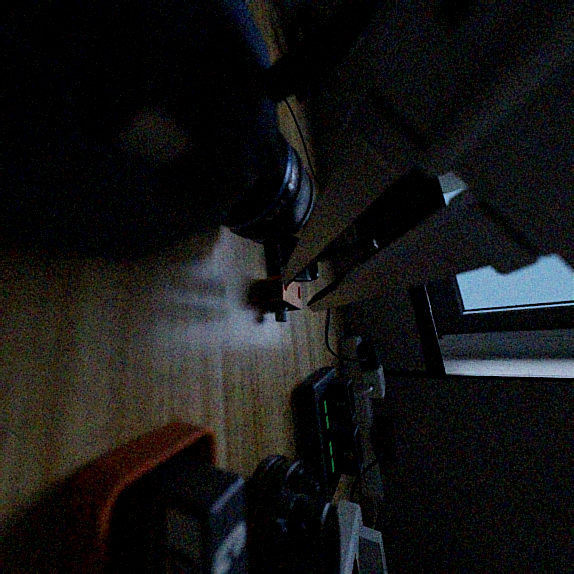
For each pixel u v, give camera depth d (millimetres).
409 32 51
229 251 171
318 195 490
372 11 59
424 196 301
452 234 86
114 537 77
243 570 66
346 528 227
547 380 332
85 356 83
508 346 488
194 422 118
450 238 87
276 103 82
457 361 477
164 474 77
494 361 449
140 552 69
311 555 97
